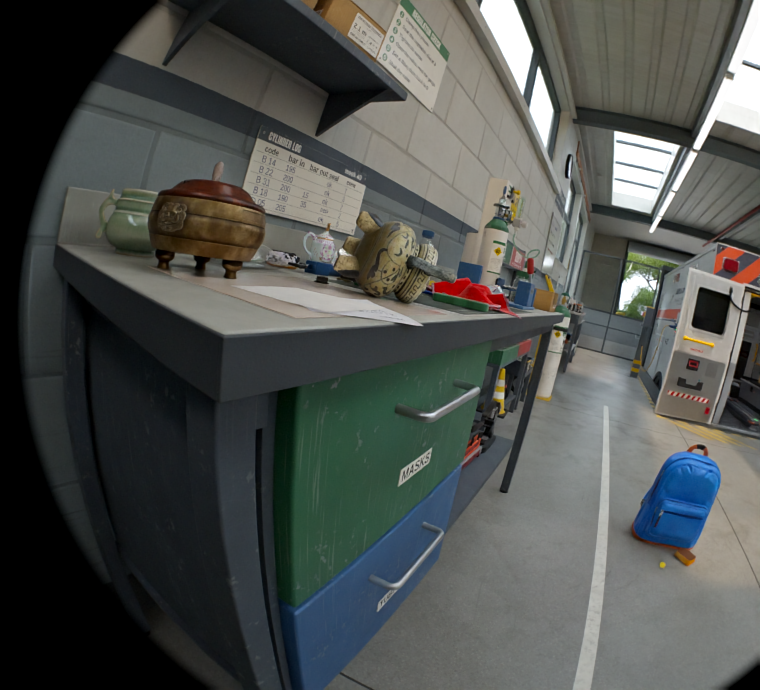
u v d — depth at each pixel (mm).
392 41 1011
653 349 7461
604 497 1931
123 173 453
